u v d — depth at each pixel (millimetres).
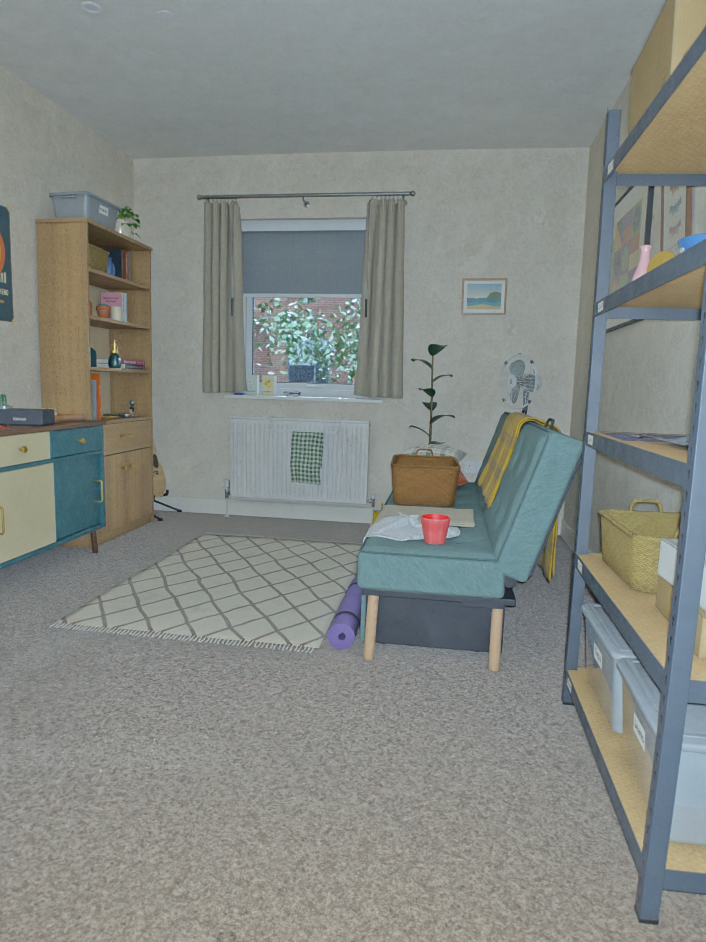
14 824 1397
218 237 4376
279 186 4419
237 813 1467
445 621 2321
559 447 2103
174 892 1227
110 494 3866
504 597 2237
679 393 2292
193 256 4580
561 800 1544
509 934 1151
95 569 3317
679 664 1102
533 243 4214
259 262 4590
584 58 2970
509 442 2819
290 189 4410
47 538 3109
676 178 1797
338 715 1925
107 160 4214
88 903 1190
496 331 4328
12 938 1104
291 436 4519
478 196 4227
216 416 4716
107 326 4080
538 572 3504
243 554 3678
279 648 2396
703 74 1222
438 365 4419
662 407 2471
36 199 3519
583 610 1898
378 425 4540
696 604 1084
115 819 1429
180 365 4706
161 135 4094
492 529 2443
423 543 2343
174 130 4007
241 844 1366
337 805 1507
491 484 2918
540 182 4155
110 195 4279
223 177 4470
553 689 2129
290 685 2109
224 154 4422
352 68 3152
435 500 3053
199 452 4775
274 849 1355
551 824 1456
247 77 3275
